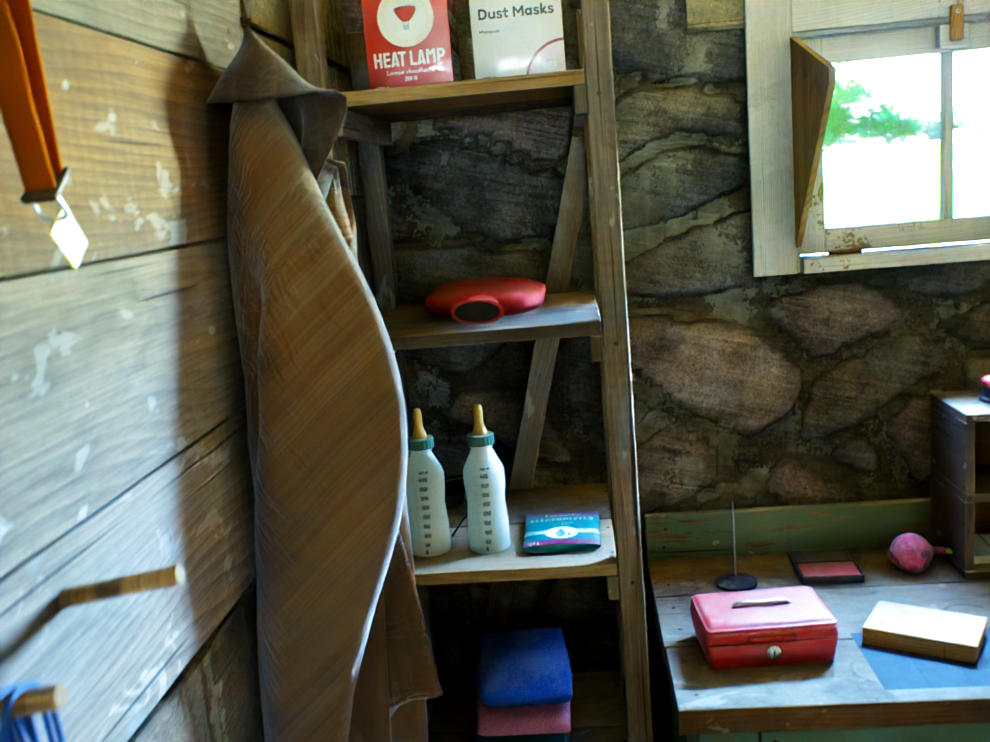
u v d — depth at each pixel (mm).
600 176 1416
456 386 1975
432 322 1606
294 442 989
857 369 1885
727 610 1534
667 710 2063
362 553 1012
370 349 1003
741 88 1818
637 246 1893
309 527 1000
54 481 674
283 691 1048
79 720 685
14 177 652
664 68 1809
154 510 826
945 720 1373
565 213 1830
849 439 1929
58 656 664
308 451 991
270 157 990
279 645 1035
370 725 1143
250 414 1043
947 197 1813
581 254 1906
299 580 1011
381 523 1010
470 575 1553
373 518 1007
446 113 1719
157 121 888
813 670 1475
